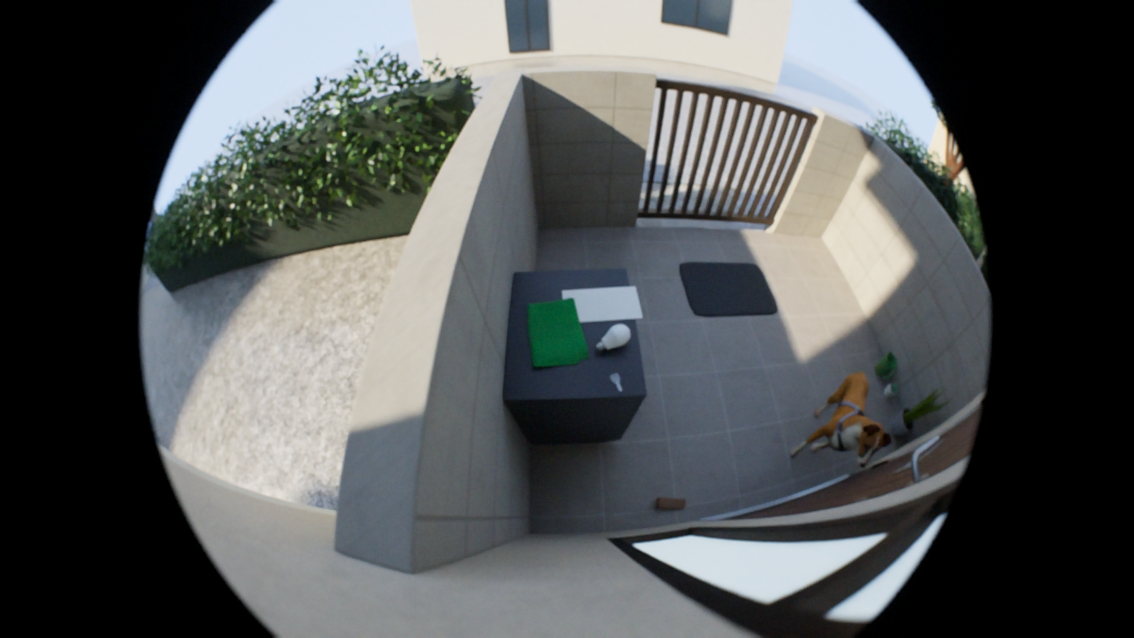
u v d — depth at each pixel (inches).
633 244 76.34
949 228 28.80
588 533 41.42
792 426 49.41
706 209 77.28
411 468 12.81
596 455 49.58
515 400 31.93
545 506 45.10
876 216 54.02
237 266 83.76
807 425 49.08
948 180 47.87
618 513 44.08
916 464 9.88
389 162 63.96
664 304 66.04
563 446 50.60
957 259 27.69
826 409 50.30
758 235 78.74
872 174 51.84
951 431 16.32
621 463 48.64
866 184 55.19
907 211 42.25
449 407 17.61
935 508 3.95
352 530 10.81
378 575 8.55
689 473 46.88
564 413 35.79
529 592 9.65
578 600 8.57
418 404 14.60
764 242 77.15
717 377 56.27
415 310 17.85
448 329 18.24
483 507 21.97
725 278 69.56
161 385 53.08
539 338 35.29
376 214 76.34
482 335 25.85
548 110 54.54
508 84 43.32
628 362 33.81
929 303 38.56
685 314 64.48
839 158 55.69
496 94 40.20
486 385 26.31
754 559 13.10
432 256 20.35
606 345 33.67
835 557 7.73
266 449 49.11
